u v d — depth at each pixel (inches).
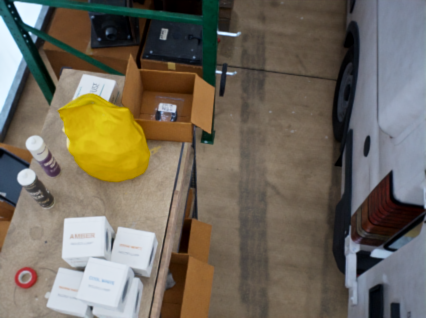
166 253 59.68
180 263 78.35
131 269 51.55
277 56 159.22
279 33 163.37
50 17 164.99
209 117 64.28
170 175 63.70
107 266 49.94
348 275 100.18
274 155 143.54
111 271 49.73
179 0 130.68
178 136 63.53
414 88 70.67
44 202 59.47
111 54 123.81
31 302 56.49
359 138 106.54
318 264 129.68
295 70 156.90
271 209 136.22
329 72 156.74
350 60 133.43
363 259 108.63
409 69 72.73
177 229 82.09
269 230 133.57
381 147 88.88
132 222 60.85
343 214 110.49
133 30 120.26
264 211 135.93
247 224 134.22
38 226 60.46
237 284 127.10
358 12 125.93
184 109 67.86
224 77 113.43
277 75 155.95
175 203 62.52
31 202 61.81
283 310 124.42
